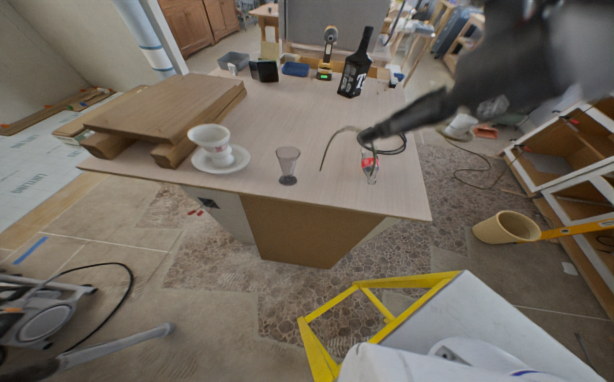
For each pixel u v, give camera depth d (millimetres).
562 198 1597
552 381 227
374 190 542
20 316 719
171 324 972
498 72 130
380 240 1407
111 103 1870
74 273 1103
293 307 1096
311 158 601
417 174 599
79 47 1892
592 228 1175
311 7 1098
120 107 537
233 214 782
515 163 1948
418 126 202
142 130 486
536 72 120
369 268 1273
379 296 1173
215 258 1224
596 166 1372
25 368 445
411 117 171
